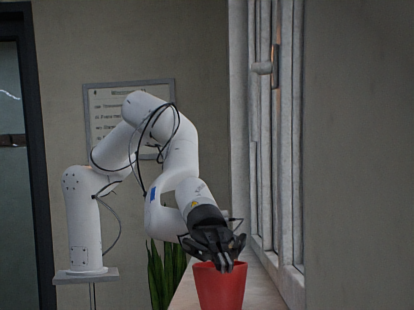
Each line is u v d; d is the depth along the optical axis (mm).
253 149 2218
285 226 917
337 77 233
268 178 1592
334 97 238
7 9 3100
